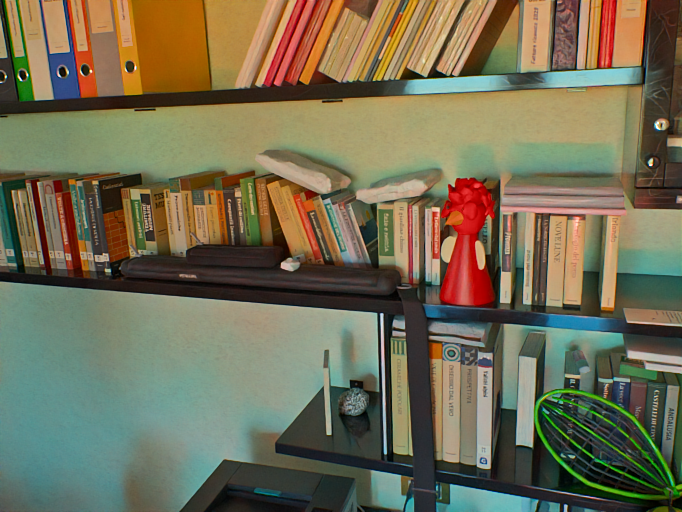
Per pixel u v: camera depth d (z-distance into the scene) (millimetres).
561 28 1033
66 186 1595
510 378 1521
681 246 1311
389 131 1473
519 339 1488
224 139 1638
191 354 1864
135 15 1312
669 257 1324
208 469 1957
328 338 1678
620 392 1245
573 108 1318
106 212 1534
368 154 1506
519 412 1352
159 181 1746
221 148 1648
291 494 1493
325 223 1390
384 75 1173
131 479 2095
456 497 1661
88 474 2166
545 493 1220
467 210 1152
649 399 1231
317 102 1520
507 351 1506
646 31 992
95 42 1360
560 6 1026
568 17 1026
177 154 1702
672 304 1146
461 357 1258
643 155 1018
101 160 1801
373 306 1251
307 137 1552
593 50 1026
